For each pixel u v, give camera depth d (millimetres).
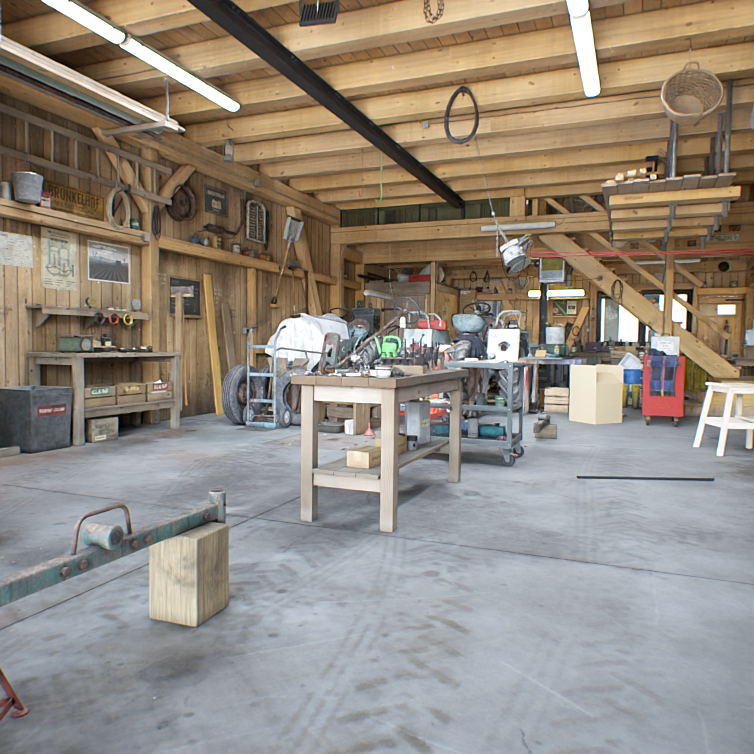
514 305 14120
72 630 2131
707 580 2659
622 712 1689
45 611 2278
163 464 5051
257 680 1828
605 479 4673
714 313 12629
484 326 10663
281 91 6523
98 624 2179
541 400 9974
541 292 13382
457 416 4480
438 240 12398
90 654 1969
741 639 2122
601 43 5353
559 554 2971
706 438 6872
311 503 3459
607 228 10148
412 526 3402
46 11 5326
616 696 1766
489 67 5748
